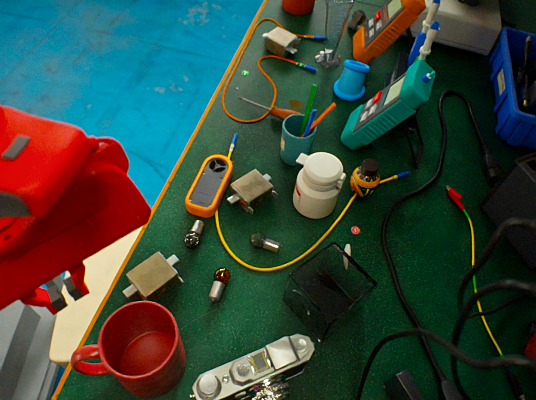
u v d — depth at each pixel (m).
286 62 0.869
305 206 0.638
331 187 0.603
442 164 0.740
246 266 0.603
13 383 0.979
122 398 0.500
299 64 0.862
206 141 0.735
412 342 0.560
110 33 2.018
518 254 0.647
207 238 0.628
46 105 1.728
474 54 0.929
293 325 0.563
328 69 0.865
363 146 0.752
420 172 0.726
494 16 0.873
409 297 0.596
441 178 0.722
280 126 0.767
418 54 0.767
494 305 0.597
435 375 0.538
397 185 0.707
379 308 0.584
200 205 0.633
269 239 0.615
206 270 0.599
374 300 0.590
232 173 0.700
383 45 0.829
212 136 0.743
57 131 0.273
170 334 0.538
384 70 0.875
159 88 1.825
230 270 0.601
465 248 0.647
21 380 1.004
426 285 0.608
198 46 2.003
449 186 0.713
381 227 0.658
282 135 0.682
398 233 0.654
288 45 0.857
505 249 0.650
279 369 0.466
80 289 0.387
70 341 0.780
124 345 0.522
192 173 0.694
